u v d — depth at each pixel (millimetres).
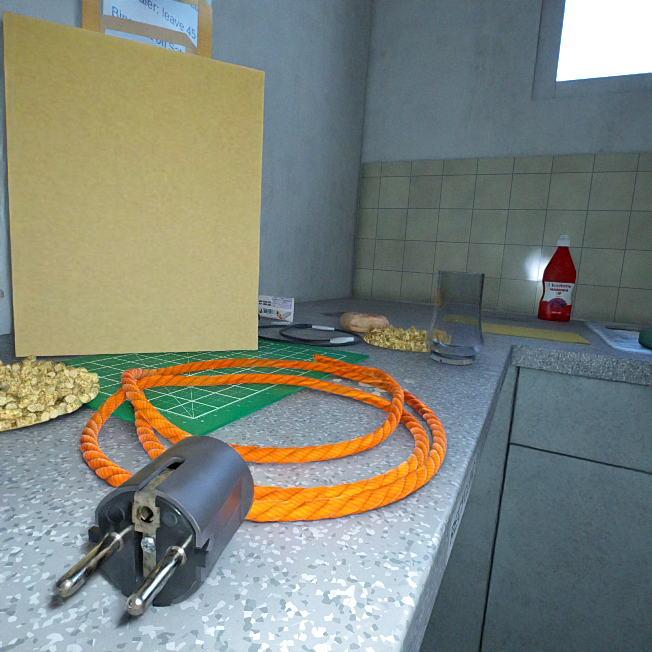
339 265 1371
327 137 1196
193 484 136
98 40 402
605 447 690
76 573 116
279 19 933
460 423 316
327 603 140
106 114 413
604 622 714
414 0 1304
